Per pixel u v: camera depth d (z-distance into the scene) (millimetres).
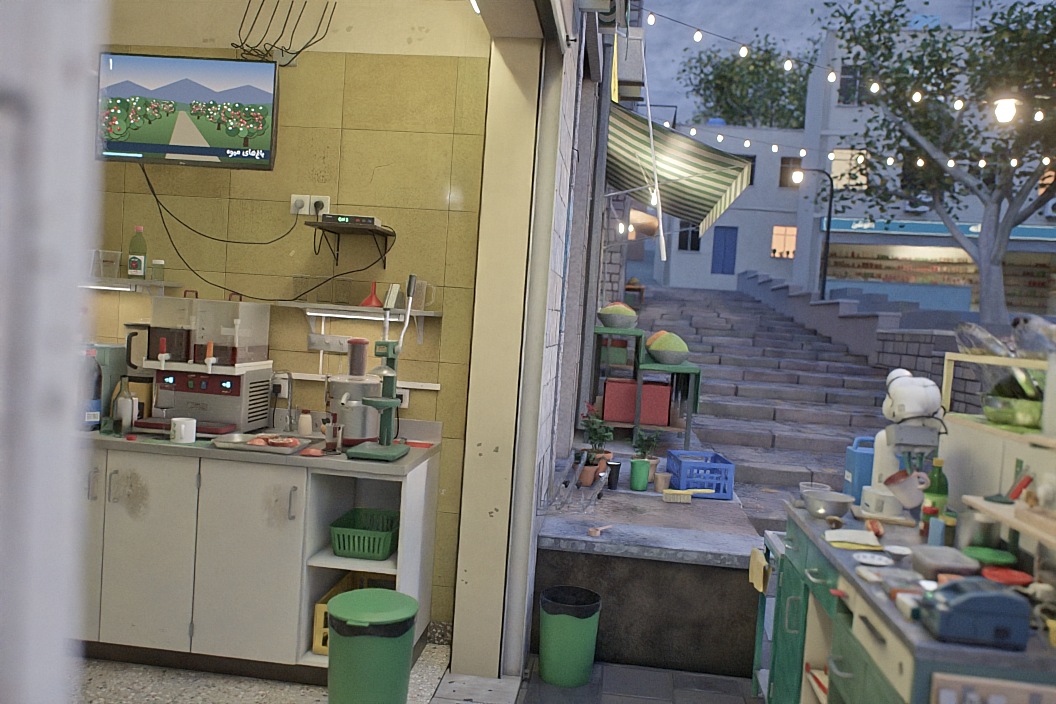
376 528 3507
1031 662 1622
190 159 3314
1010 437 2365
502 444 3324
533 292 3331
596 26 4464
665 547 3534
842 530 2492
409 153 3600
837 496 2793
